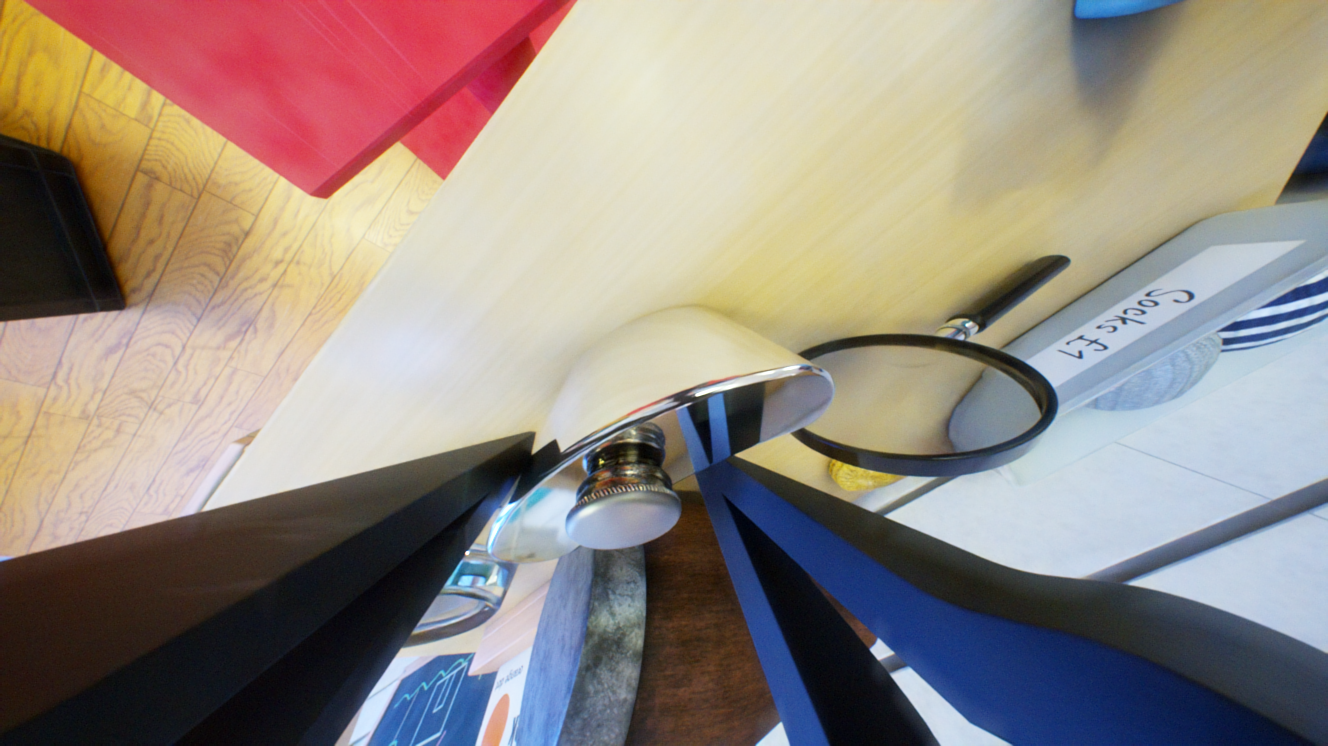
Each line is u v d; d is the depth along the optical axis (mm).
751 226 107
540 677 117
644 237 101
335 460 124
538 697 110
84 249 524
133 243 546
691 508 172
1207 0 98
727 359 56
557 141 81
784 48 80
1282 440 170
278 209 564
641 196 93
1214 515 168
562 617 125
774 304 130
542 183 85
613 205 93
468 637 271
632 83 77
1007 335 186
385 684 746
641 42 73
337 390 107
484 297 100
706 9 72
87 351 623
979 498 240
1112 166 129
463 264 93
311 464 123
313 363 100
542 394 129
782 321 137
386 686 756
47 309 515
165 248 560
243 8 137
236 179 529
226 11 137
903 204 116
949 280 146
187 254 572
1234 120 129
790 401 52
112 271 561
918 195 115
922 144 104
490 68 334
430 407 120
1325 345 182
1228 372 180
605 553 123
